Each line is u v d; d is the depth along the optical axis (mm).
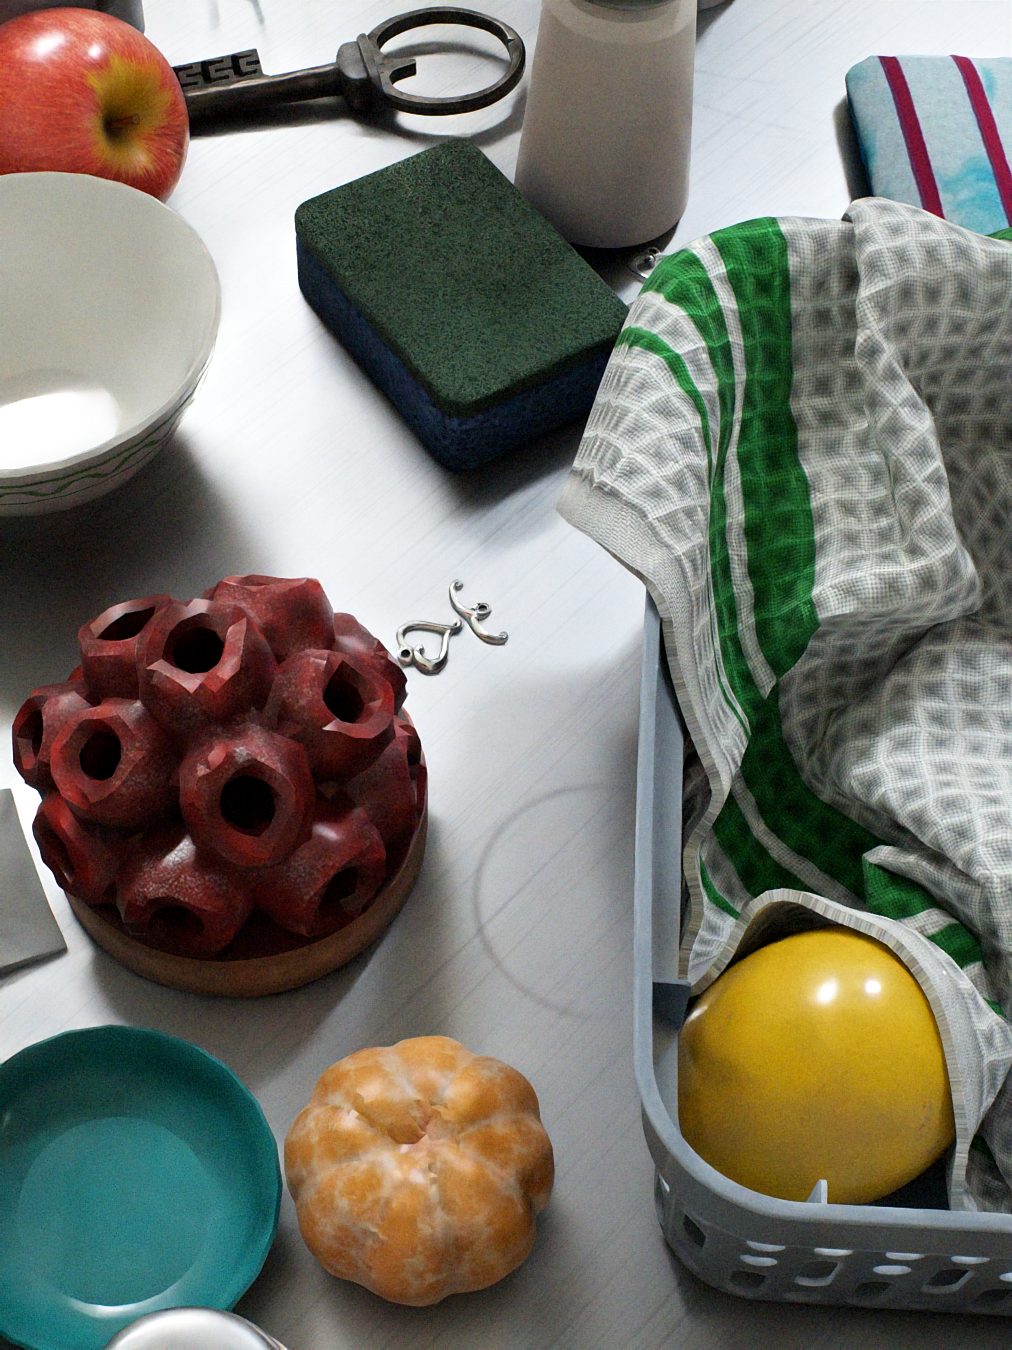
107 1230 431
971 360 480
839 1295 413
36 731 468
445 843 494
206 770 424
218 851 428
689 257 461
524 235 569
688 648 411
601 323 550
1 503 502
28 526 545
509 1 680
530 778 505
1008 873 420
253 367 580
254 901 446
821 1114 394
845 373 479
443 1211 402
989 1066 407
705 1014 417
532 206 576
